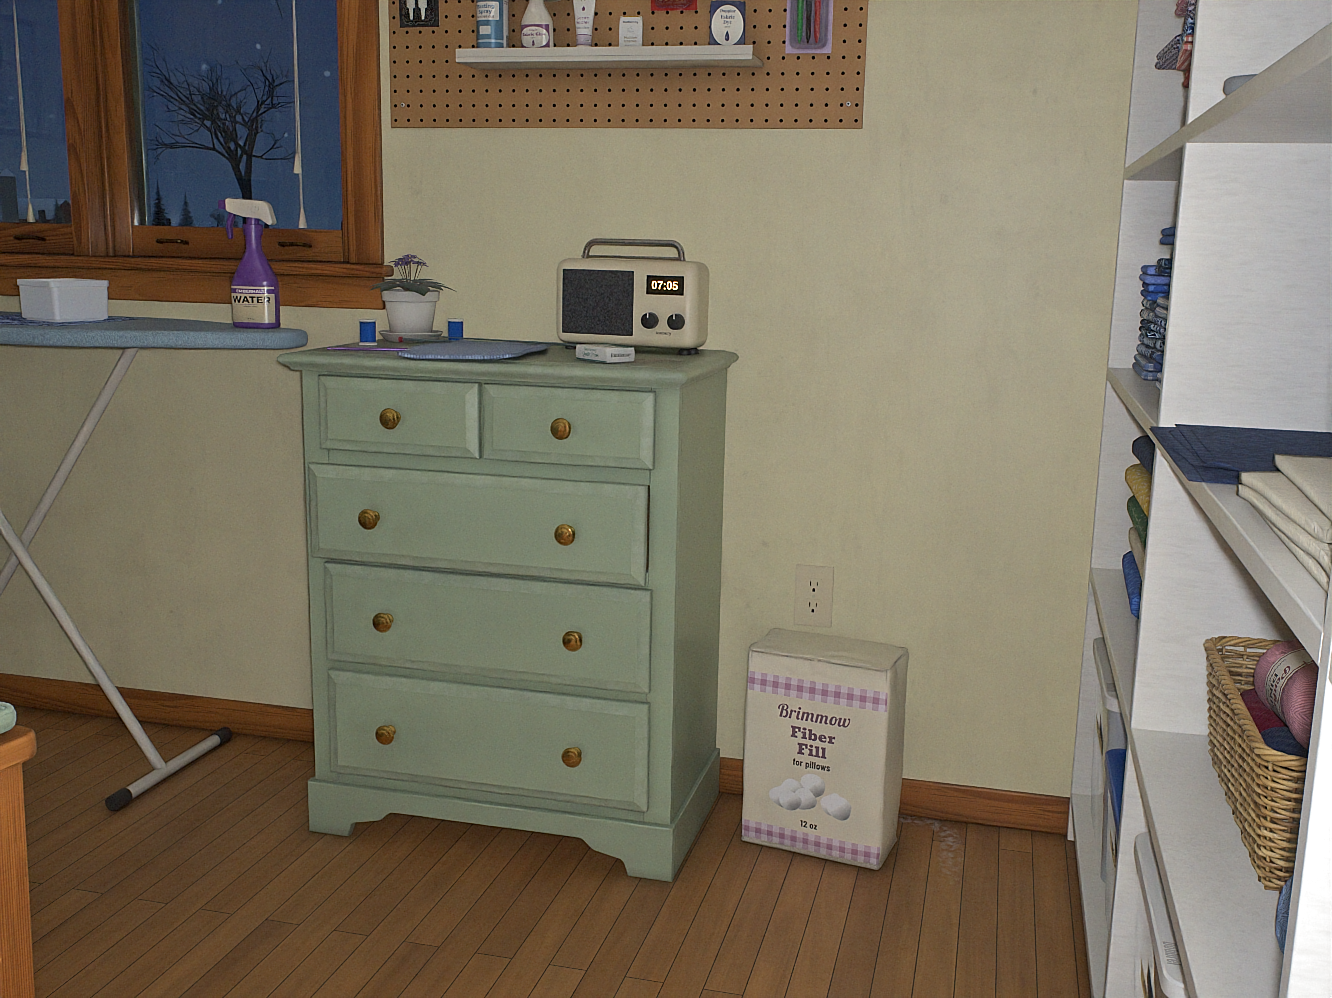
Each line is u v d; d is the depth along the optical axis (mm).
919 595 2332
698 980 1852
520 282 2404
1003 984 1859
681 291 2160
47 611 2795
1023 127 2147
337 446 2132
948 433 2267
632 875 2147
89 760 2567
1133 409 1692
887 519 2321
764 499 2368
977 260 2203
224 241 2605
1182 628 1444
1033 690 2314
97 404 2431
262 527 2630
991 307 2211
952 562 2307
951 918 2038
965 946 1958
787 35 2130
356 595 2168
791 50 2134
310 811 2275
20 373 2701
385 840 2257
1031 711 2321
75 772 2509
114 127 2617
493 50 2212
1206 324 1381
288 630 2660
